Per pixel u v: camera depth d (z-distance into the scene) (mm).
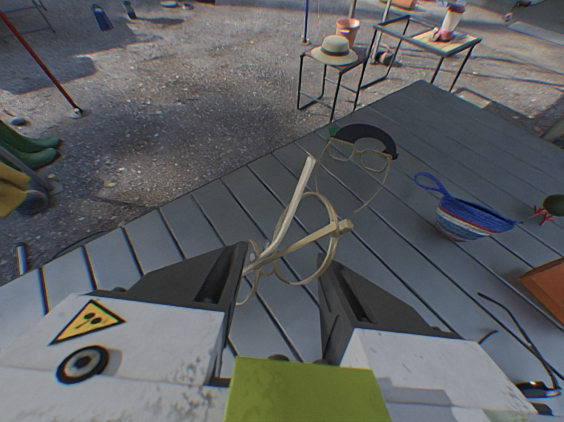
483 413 52
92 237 969
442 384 58
